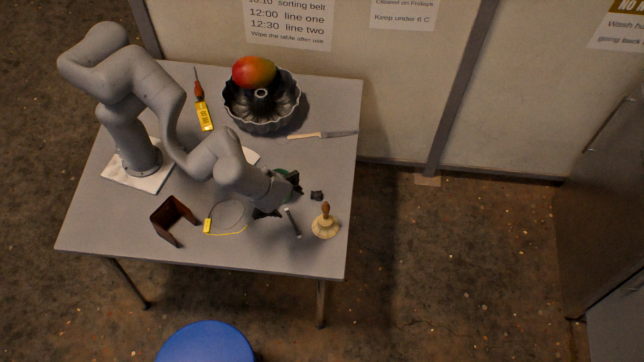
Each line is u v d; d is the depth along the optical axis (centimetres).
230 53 212.1
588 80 203.8
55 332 231.8
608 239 200.3
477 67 203.9
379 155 259.5
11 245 250.5
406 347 229.4
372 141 250.5
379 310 236.8
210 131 192.8
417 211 260.1
